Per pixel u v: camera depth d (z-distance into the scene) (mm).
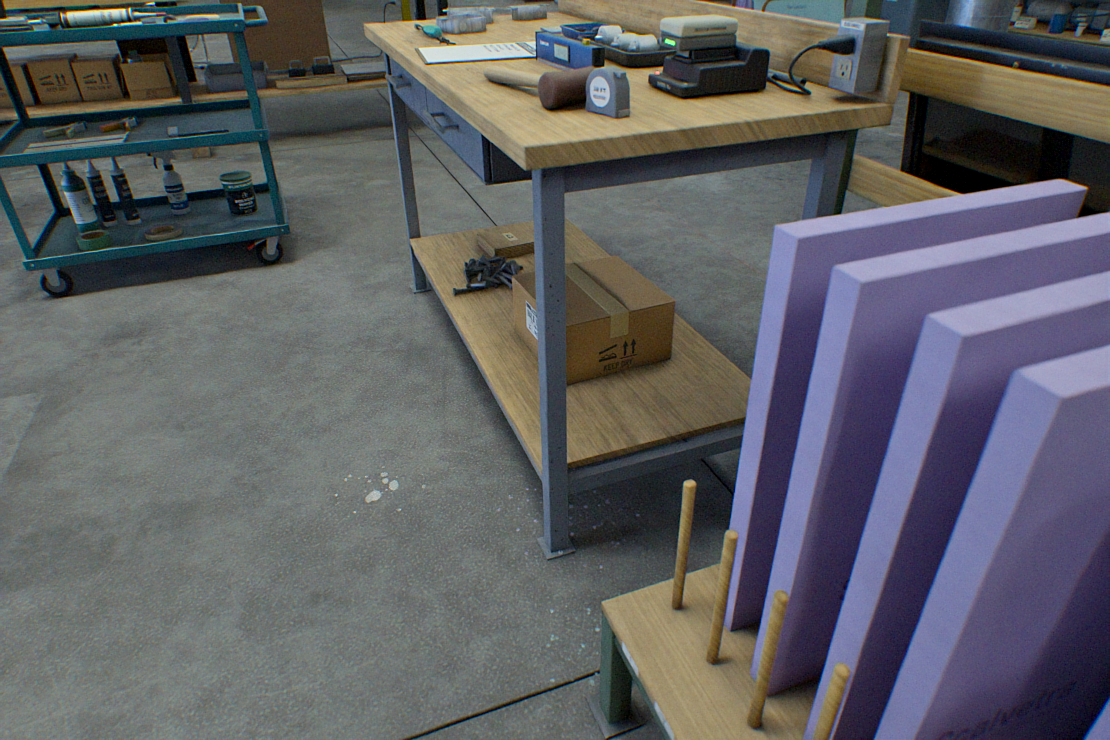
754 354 2196
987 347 570
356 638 1351
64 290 2592
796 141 1237
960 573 595
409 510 1641
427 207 3344
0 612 1412
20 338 2346
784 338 784
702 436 1857
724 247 2898
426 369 2150
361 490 1700
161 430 1911
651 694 964
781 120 1138
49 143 2554
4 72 2642
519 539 1560
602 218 3192
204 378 2125
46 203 3474
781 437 865
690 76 1253
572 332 1630
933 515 669
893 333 683
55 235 2768
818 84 1334
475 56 1627
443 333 2334
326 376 2125
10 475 1763
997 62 1211
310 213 3299
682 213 3231
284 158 4062
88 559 1527
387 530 1588
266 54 5891
